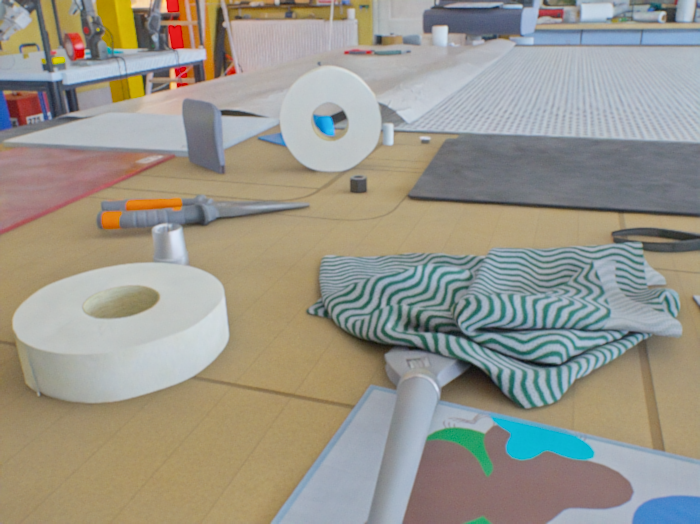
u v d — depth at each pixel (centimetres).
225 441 35.9
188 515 30.8
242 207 72.1
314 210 74.6
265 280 56.4
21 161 98.8
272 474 33.4
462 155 96.1
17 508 31.5
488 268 52.3
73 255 62.9
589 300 45.1
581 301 44.5
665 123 116.4
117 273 49.5
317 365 43.2
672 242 60.3
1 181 87.9
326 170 91.1
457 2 407.2
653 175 83.5
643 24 508.8
